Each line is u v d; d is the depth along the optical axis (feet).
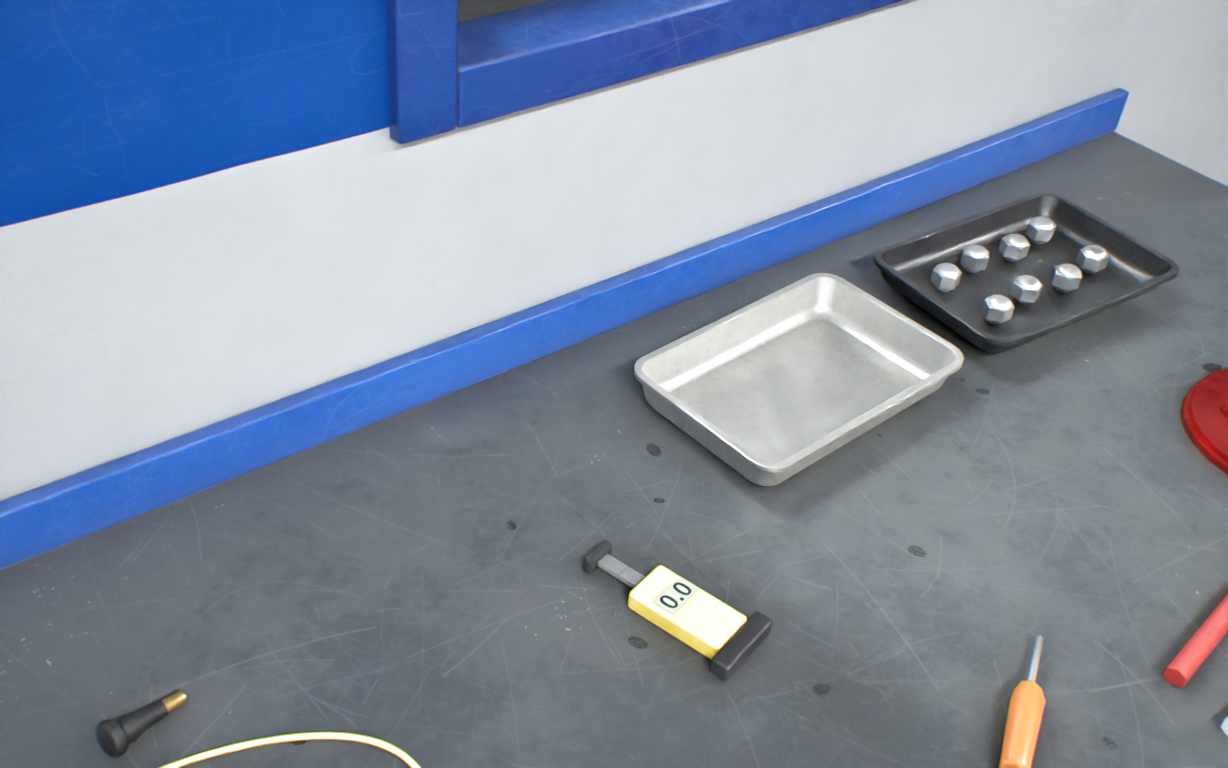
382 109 2.634
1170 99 4.578
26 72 2.187
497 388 3.146
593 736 2.414
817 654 2.599
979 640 2.660
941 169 3.878
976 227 3.720
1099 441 3.161
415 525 2.783
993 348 3.312
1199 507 3.012
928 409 3.205
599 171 3.094
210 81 2.383
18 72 2.180
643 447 3.023
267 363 2.797
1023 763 2.389
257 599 2.602
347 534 2.750
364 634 2.554
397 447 2.963
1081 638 2.687
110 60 2.257
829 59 3.385
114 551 2.673
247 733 2.370
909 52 3.571
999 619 2.707
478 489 2.879
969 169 3.969
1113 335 3.496
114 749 2.293
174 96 2.358
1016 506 2.967
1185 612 2.765
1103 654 2.660
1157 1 4.190
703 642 2.551
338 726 2.393
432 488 2.871
